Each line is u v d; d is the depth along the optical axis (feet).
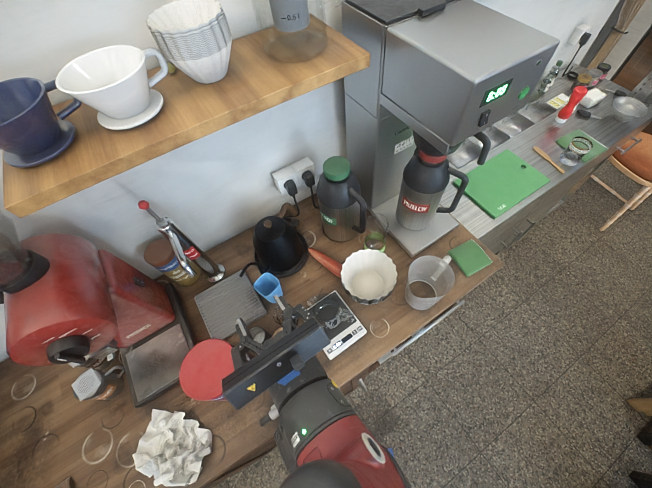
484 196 3.592
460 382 5.106
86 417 2.461
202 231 3.025
